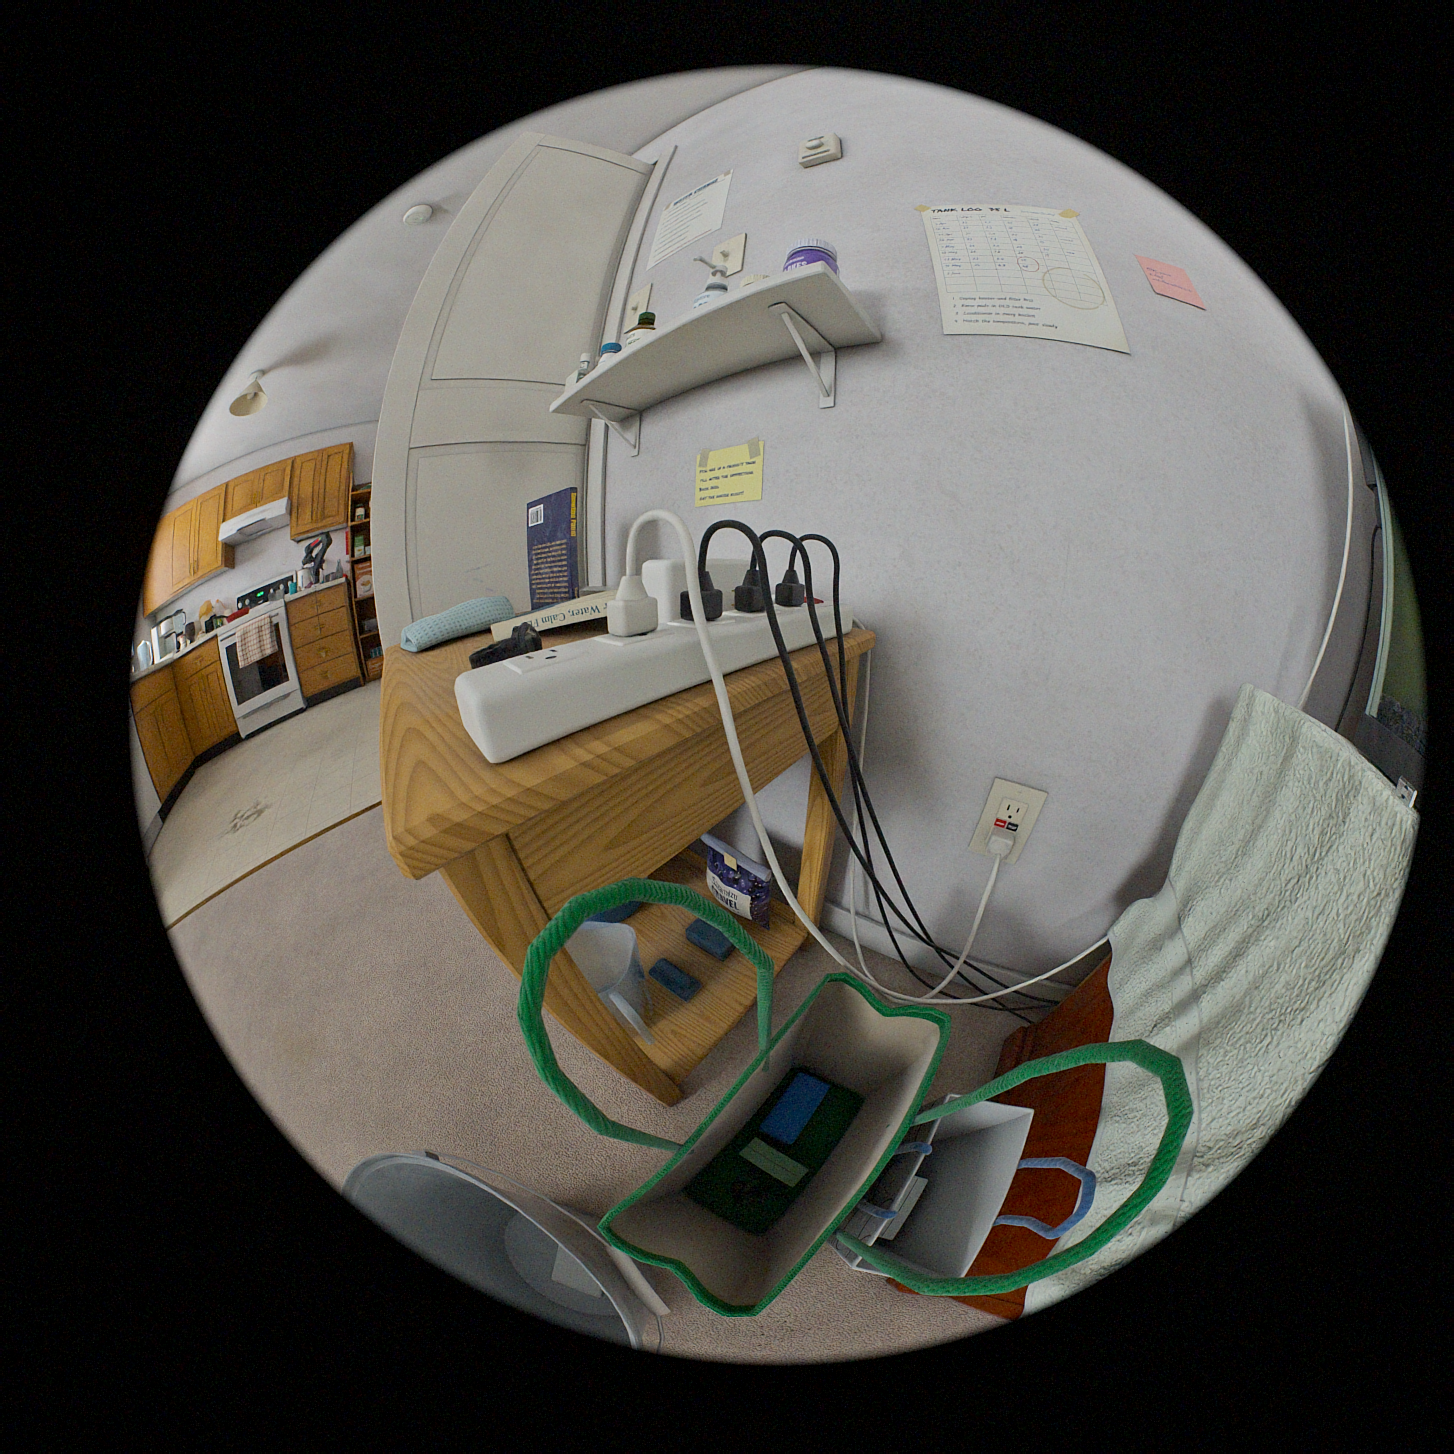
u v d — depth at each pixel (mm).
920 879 494
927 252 182
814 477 396
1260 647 154
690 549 148
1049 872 376
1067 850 356
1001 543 312
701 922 530
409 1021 266
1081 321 144
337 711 1310
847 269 242
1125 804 301
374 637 2017
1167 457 166
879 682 441
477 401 365
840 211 180
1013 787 377
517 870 125
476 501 460
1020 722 358
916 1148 129
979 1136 161
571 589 476
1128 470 202
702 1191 186
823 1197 133
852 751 284
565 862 151
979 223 117
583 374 395
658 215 270
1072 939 370
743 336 288
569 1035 375
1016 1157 96
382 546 341
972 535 326
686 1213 127
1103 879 331
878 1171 100
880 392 312
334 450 896
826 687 351
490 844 113
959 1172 132
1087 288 109
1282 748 82
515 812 111
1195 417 119
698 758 219
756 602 254
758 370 371
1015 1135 121
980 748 393
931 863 475
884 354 287
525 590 607
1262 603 140
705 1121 134
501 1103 225
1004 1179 83
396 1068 172
